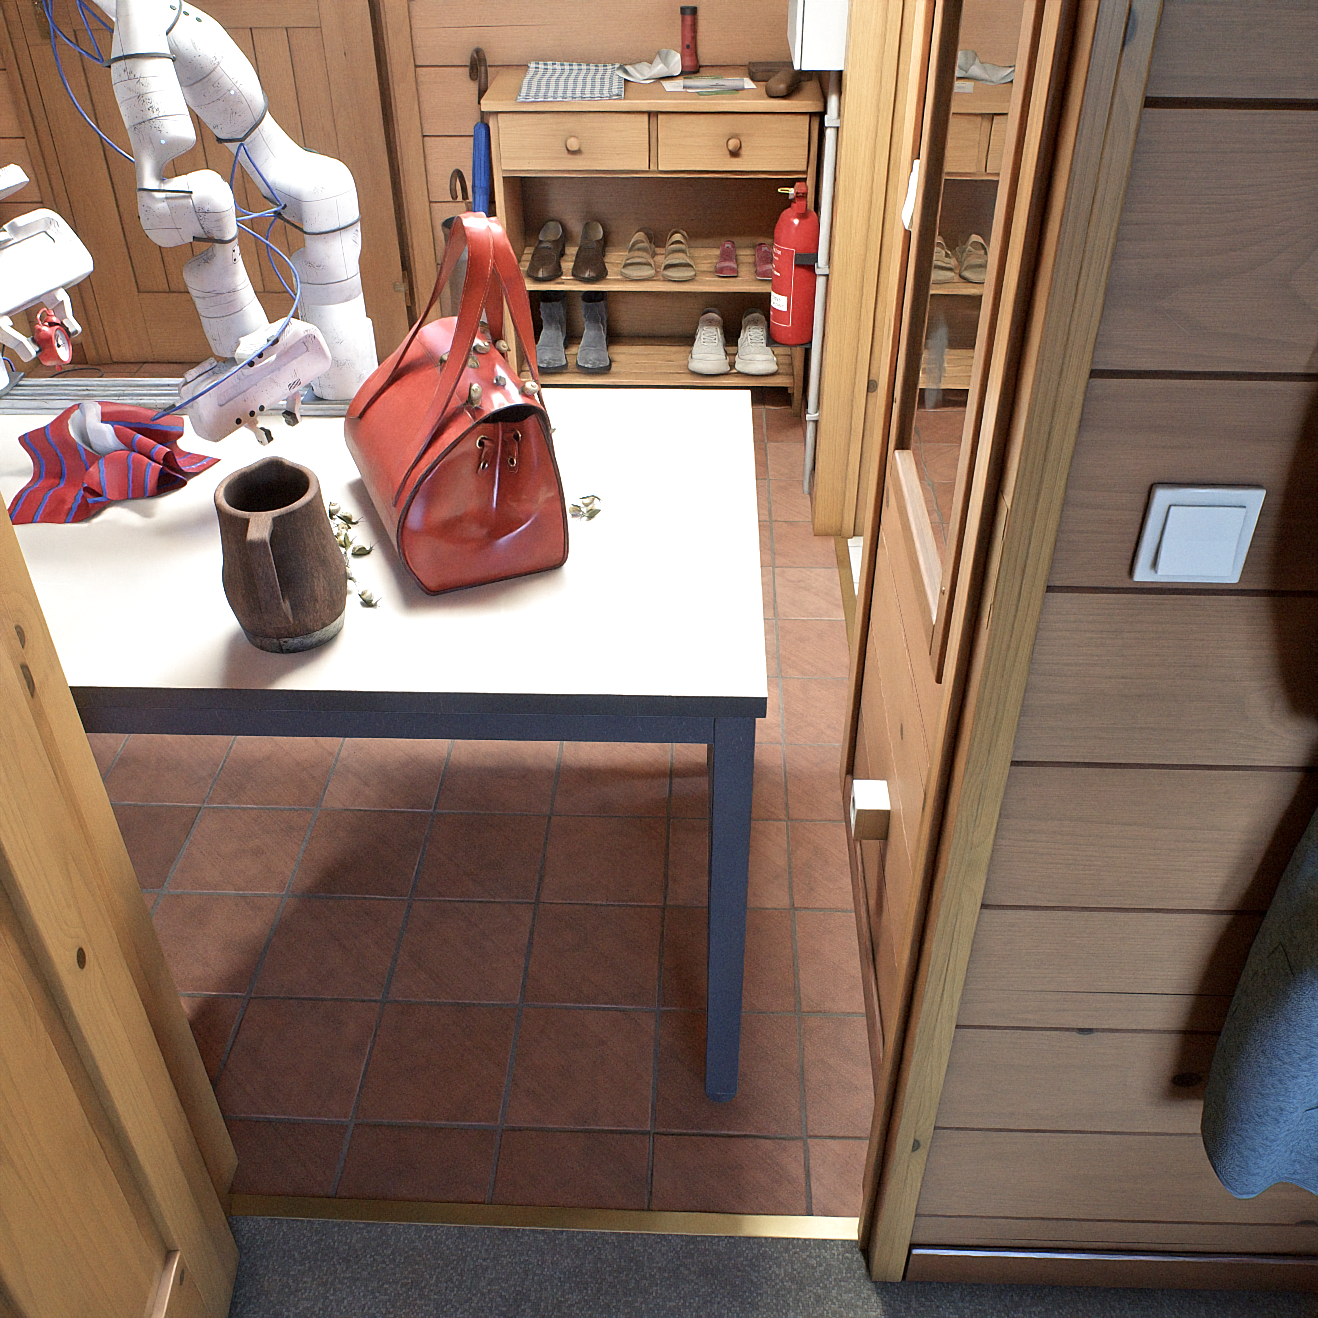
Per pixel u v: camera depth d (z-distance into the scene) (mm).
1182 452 891
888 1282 1546
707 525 1599
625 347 3615
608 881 2089
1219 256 809
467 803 2243
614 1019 1867
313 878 2098
